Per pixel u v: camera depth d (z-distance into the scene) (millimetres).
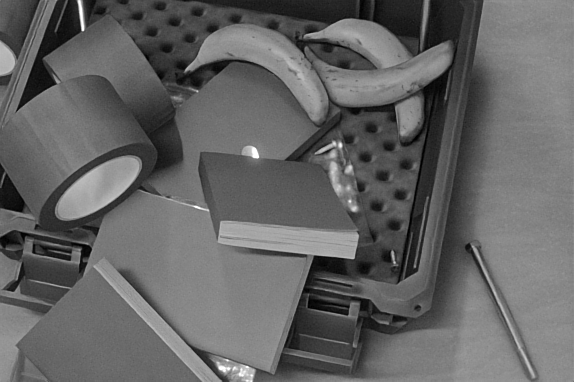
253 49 1242
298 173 1182
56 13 1268
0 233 1148
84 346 1074
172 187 1210
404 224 1223
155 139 1233
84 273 1116
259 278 1085
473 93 1312
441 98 1270
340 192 1239
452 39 1243
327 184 1164
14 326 1197
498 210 1251
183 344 1068
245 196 1096
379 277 1196
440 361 1180
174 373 1058
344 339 1146
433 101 1298
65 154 1022
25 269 1171
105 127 1036
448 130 1194
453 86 1217
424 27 1265
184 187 1210
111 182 1110
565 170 1271
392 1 1296
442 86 1286
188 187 1210
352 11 1320
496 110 1303
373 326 1179
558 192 1260
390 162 1252
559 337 1190
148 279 1103
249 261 1090
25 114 1037
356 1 1307
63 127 1029
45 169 1026
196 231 1105
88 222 1115
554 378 1171
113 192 1108
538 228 1242
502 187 1262
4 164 1063
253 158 1202
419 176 1259
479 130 1292
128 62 1163
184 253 1103
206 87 1260
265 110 1249
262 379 1173
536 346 1186
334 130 1269
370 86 1233
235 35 1248
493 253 1230
